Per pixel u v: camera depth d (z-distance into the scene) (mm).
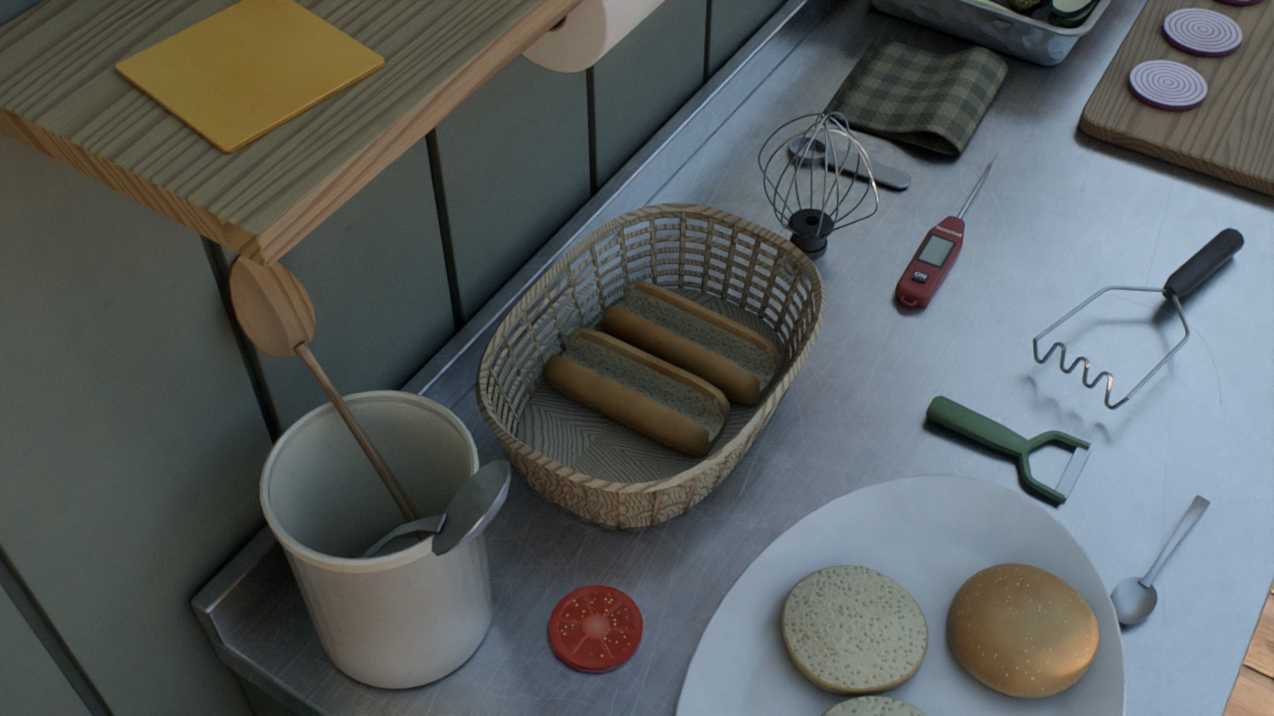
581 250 1086
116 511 808
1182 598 954
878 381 1094
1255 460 1036
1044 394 1083
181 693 956
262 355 869
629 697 906
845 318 1142
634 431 1057
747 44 1326
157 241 740
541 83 1030
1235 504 1009
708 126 1292
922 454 1043
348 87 562
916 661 892
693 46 1242
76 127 546
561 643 926
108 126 546
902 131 1293
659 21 1159
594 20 822
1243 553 979
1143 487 1020
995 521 977
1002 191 1250
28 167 643
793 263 1188
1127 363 1105
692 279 1175
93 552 806
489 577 928
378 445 899
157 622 893
